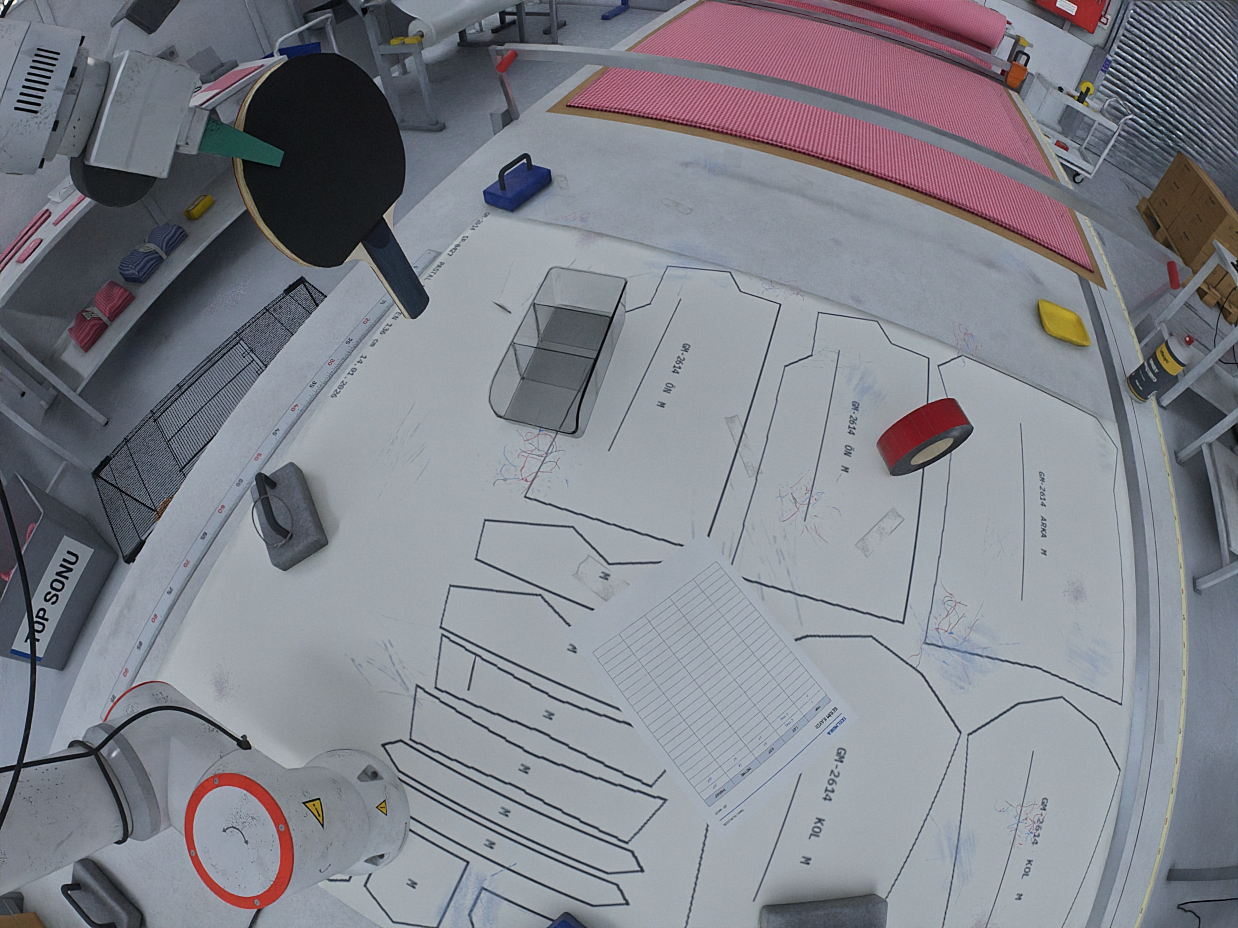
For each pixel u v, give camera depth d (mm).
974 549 597
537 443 687
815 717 506
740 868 434
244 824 283
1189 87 2000
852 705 514
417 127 2855
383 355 773
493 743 506
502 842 453
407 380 746
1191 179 2030
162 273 1925
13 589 1009
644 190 979
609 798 477
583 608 580
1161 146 2715
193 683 520
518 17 3439
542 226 921
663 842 452
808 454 672
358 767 451
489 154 1077
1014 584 569
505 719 519
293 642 555
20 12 686
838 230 920
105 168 155
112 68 132
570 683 538
